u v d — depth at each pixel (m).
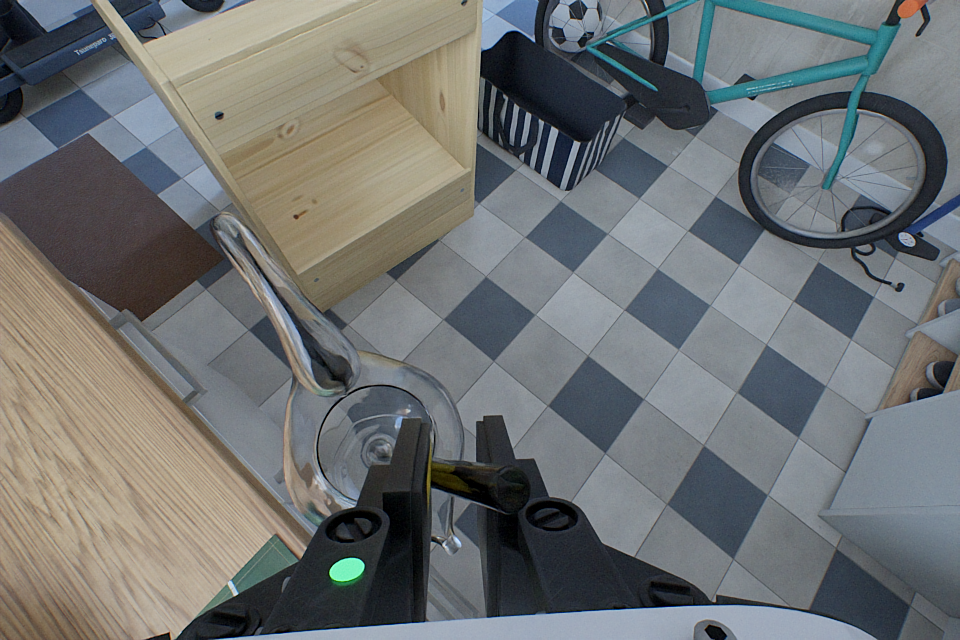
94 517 0.405
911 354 1.402
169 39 0.689
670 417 1.330
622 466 1.267
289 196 1.303
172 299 1.385
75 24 1.631
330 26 0.754
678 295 1.494
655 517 1.219
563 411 1.318
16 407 0.438
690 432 1.316
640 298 1.481
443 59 1.129
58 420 0.436
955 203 1.461
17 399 0.441
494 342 1.391
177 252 1.443
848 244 1.475
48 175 1.528
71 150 1.574
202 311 1.375
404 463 0.097
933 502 0.958
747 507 1.243
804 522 1.236
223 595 0.386
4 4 1.581
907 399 1.342
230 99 0.735
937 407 1.135
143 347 0.688
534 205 1.604
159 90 0.804
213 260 1.440
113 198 1.507
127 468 0.423
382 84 1.494
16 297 0.482
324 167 1.352
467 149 1.298
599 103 1.569
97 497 0.412
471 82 1.092
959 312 1.320
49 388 0.447
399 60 0.894
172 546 0.400
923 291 1.557
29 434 0.429
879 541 1.134
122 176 1.544
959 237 1.602
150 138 1.622
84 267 1.403
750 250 1.583
